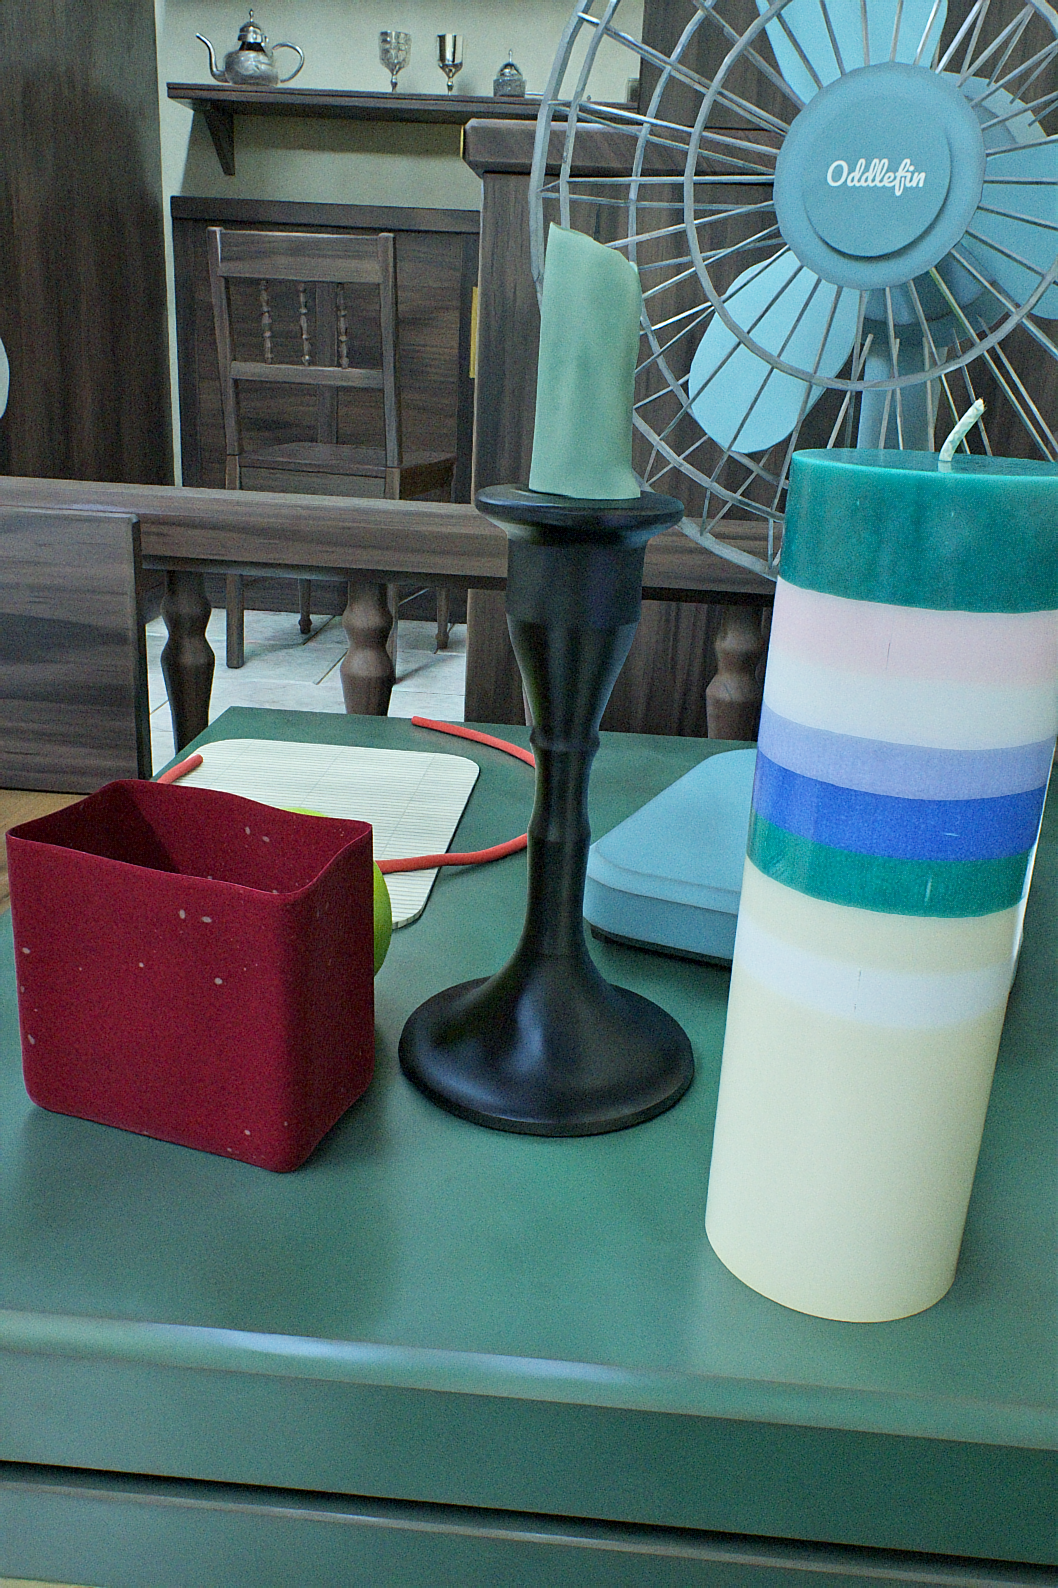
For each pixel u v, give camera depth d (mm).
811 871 287
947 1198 312
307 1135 359
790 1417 294
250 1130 356
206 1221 340
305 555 785
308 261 2508
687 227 431
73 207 2635
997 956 292
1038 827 290
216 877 407
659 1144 382
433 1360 300
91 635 767
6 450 2422
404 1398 299
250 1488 320
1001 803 276
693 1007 462
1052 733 281
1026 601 261
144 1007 354
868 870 280
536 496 352
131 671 773
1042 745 278
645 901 483
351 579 797
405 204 3102
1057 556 260
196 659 830
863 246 408
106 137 2772
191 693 838
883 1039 291
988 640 261
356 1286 320
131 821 408
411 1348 302
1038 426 902
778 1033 303
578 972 406
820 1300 316
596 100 3001
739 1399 296
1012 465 279
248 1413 304
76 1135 372
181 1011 350
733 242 878
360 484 2681
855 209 406
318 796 639
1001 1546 301
